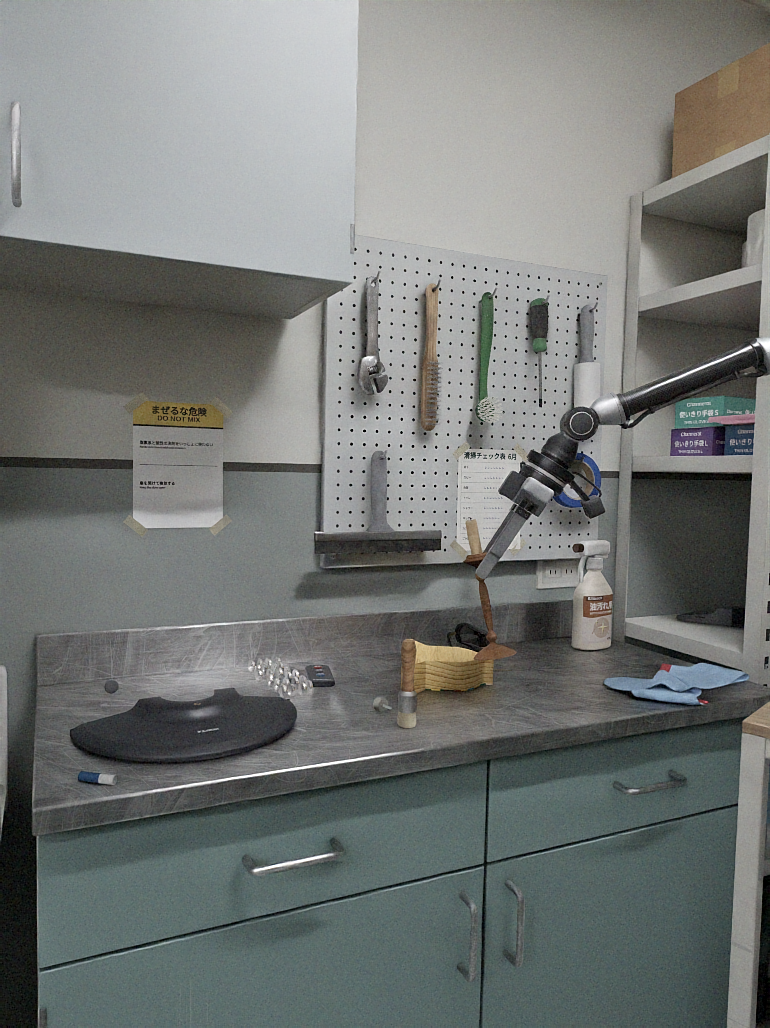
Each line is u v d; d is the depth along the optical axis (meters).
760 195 1.485
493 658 0.986
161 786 0.804
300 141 0.989
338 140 1.011
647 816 1.125
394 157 1.369
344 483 1.339
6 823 1.168
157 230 0.921
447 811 0.976
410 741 0.953
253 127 0.962
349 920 0.926
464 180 1.433
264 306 1.193
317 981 0.913
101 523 1.198
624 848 1.110
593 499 0.998
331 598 1.373
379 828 0.935
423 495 1.407
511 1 1.451
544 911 1.054
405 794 0.948
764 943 1.452
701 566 1.760
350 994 0.933
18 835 1.176
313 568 1.354
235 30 0.945
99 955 0.808
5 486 1.137
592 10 1.531
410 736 0.971
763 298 1.295
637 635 1.581
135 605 1.228
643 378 1.650
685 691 1.189
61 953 0.786
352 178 1.022
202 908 0.847
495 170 1.460
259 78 0.961
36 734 0.951
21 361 1.136
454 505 1.437
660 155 1.630
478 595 1.506
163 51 0.911
